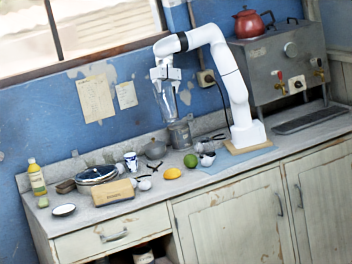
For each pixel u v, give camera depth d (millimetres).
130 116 3402
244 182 2985
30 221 3208
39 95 3280
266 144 3069
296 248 3094
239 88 2981
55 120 3312
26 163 3301
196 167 3057
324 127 3127
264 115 3529
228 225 2985
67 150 3343
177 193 2883
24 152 3292
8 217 3308
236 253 3012
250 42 3204
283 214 3012
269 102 3559
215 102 3507
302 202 3030
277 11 3539
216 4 3450
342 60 3300
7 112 3252
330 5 3615
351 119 3133
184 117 3473
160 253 3159
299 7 3569
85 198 3028
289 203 3056
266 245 3046
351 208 3142
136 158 3188
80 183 3070
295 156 3037
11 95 3248
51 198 3128
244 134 3095
